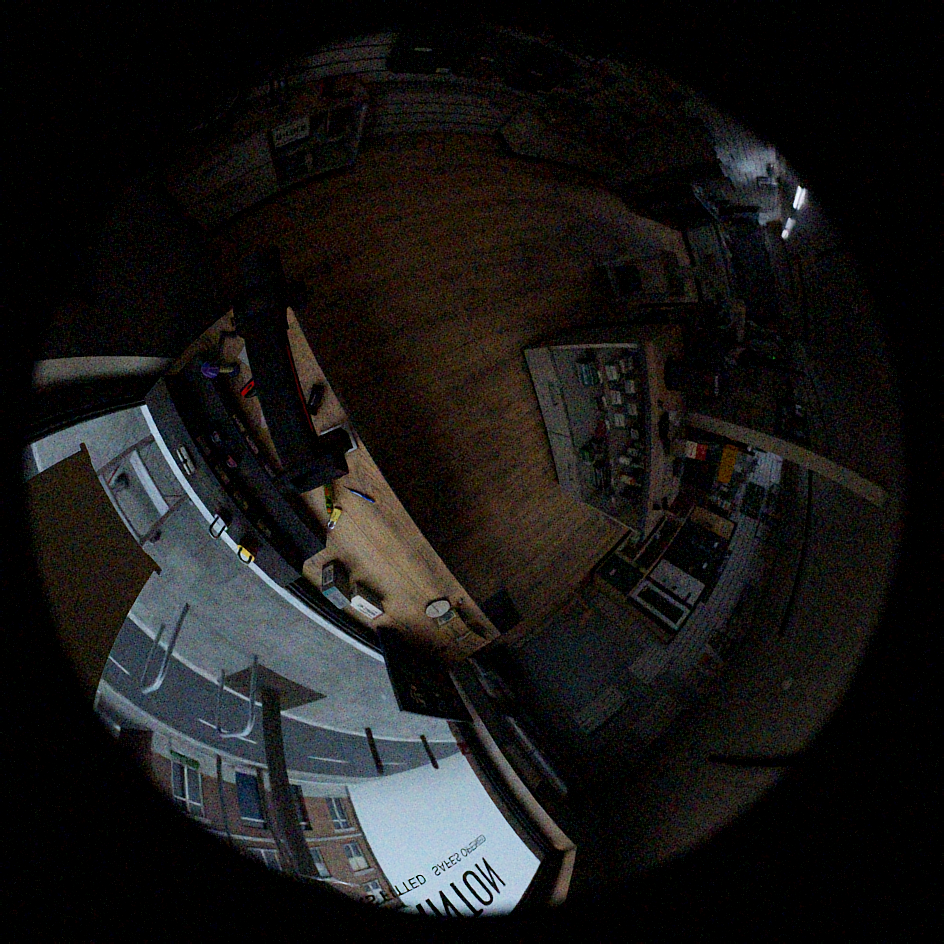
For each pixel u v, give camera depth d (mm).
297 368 566
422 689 838
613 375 1075
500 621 2480
